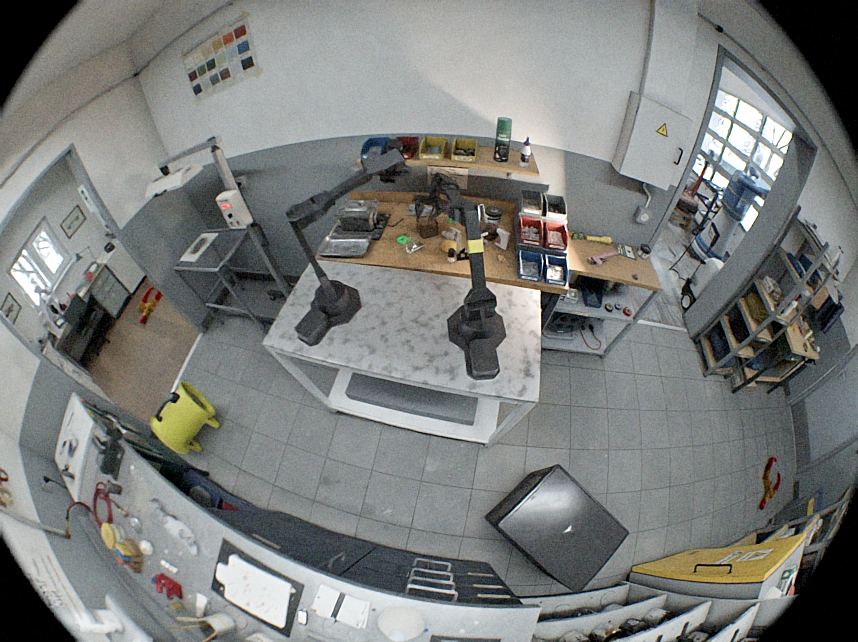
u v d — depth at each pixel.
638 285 1.205
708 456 1.218
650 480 1.264
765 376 1.215
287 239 1.988
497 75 0.862
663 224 1.167
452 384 0.881
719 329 1.544
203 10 0.466
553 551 0.863
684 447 1.326
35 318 1.102
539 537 0.916
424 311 1.051
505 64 0.808
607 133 0.919
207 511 0.648
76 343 1.912
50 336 1.255
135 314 2.433
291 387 1.858
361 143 1.276
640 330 1.945
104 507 0.503
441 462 1.537
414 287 1.121
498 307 1.043
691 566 0.534
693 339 1.830
